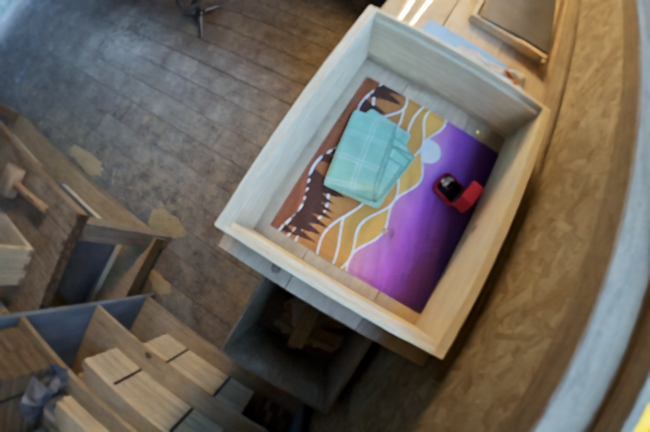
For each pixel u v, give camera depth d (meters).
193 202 1.482
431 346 0.441
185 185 1.496
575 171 0.426
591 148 0.402
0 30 1.775
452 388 0.444
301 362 1.172
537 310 0.363
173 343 1.247
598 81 0.441
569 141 0.483
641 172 0.268
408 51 0.564
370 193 0.573
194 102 1.569
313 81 0.490
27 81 1.637
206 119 1.552
